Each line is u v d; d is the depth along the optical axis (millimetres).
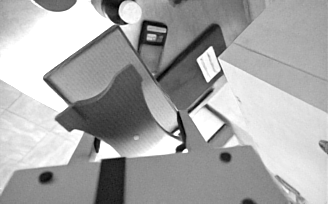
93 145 152
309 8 211
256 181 96
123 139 157
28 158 1504
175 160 107
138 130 158
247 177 98
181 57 588
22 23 363
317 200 397
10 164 1453
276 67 197
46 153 1563
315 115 173
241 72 219
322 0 209
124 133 155
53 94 454
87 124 142
